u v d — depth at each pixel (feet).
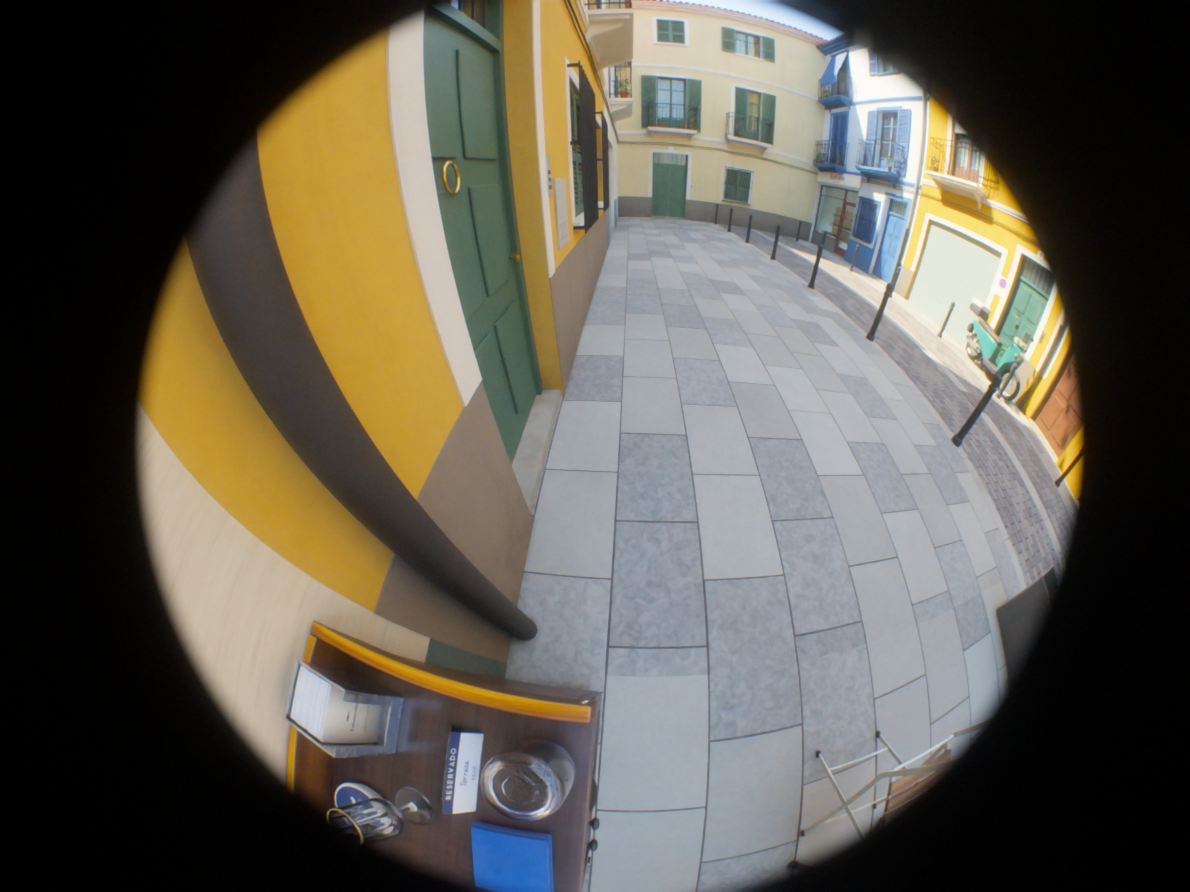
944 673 2.227
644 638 3.672
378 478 1.166
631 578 4.291
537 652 3.531
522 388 5.799
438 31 0.891
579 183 7.925
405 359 1.773
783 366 8.161
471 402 2.772
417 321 1.843
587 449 6.046
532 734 0.927
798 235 28.732
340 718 0.618
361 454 1.056
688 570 4.339
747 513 4.965
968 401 7.509
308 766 0.413
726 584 4.142
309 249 0.825
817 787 1.749
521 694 0.913
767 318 10.555
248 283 0.423
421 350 1.942
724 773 2.243
